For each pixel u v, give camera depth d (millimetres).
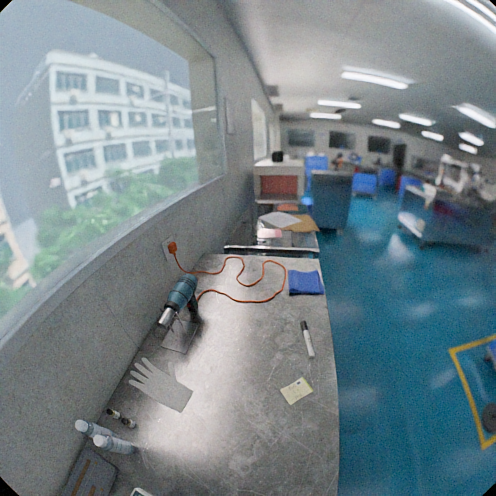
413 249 2269
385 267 1985
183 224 874
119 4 259
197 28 627
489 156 4174
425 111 2829
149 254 636
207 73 1109
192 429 324
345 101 3922
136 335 545
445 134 4298
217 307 719
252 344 567
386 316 1375
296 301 724
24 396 126
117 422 299
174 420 341
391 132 7389
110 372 400
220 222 1395
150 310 635
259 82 2839
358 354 1126
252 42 1467
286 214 1505
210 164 1512
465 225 1835
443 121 2972
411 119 3859
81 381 292
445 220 1921
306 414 353
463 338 908
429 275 1727
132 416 327
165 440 287
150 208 1033
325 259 2244
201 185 1067
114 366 421
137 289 570
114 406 339
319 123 8159
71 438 182
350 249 2405
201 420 349
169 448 269
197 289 816
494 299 1067
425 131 5119
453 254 2018
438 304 1327
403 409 672
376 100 3245
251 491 186
